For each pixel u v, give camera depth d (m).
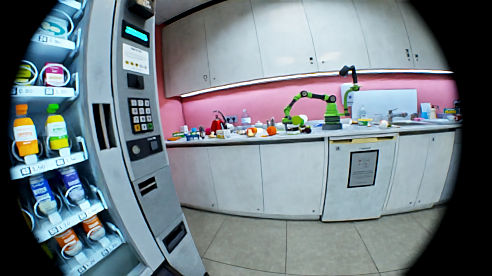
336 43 0.968
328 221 1.011
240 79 1.304
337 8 0.881
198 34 1.346
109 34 0.277
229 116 1.739
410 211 0.761
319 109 1.409
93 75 0.257
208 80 1.406
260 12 1.109
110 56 0.301
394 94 1.080
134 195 0.365
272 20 1.096
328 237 0.843
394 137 0.731
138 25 0.362
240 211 1.248
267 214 1.214
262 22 1.128
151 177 0.440
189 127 1.965
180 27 1.396
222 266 0.745
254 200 1.180
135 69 0.374
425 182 0.668
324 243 0.799
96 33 0.243
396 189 0.771
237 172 1.181
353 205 0.900
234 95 1.682
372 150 0.801
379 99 1.153
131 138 0.366
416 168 0.694
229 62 1.304
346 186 0.903
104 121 0.291
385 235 0.668
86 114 0.249
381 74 1.105
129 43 0.343
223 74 1.346
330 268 0.593
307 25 1.011
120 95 0.333
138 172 0.377
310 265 0.654
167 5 1.130
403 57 0.775
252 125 1.677
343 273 0.531
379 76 1.118
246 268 0.717
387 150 0.763
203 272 0.583
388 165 0.772
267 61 1.194
